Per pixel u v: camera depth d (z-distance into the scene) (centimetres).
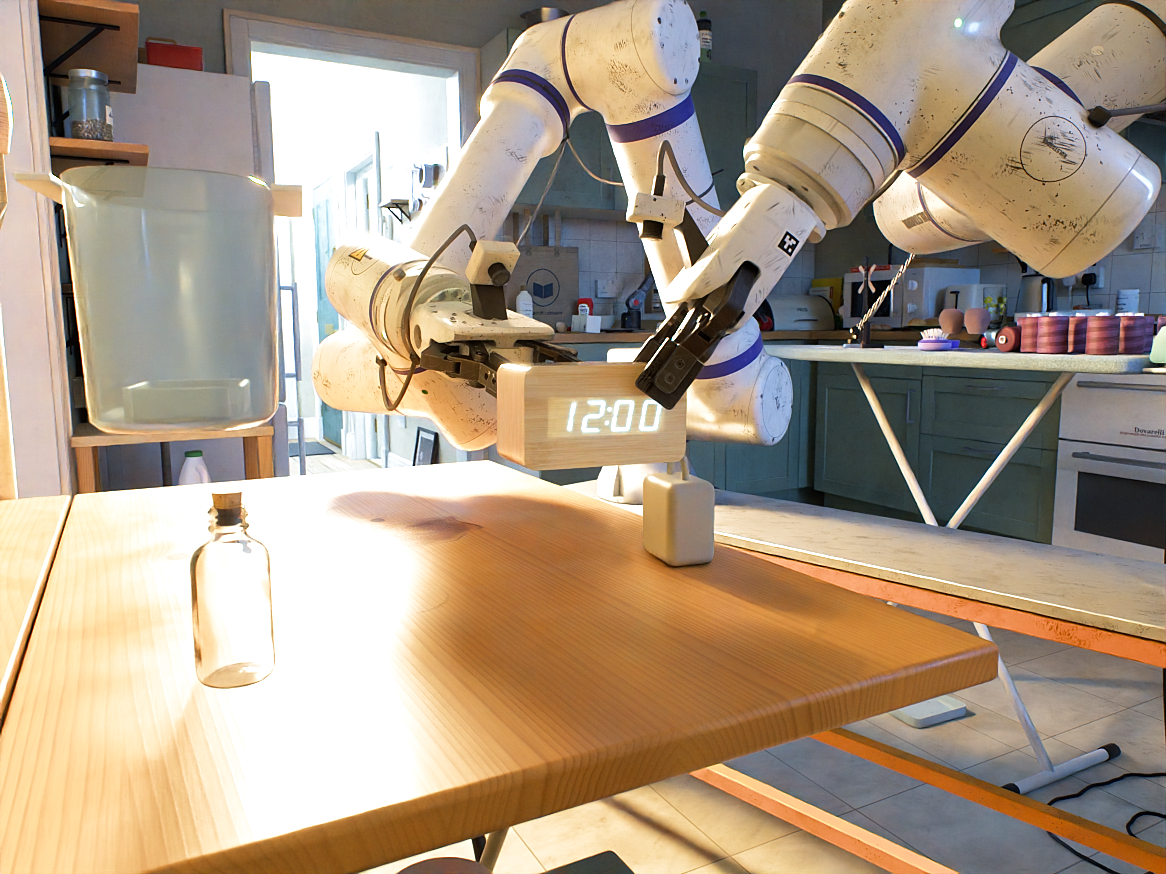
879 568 114.8
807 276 474.0
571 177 365.6
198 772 35.5
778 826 159.1
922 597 110.9
